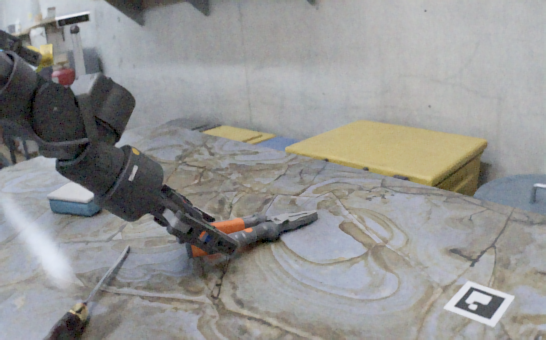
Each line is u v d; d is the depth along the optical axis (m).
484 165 1.201
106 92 0.453
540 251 0.468
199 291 0.478
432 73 1.239
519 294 0.403
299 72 1.616
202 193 0.749
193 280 0.500
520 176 0.989
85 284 0.502
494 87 1.112
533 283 0.414
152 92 2.437
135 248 0.583
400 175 0.966
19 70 0.336
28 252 0.587
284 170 0.819
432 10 1.173
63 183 0.866
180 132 1.168
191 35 2.023
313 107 1.618
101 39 2.757
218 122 2.065
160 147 1.048
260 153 0.929
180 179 0.824
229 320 0.426
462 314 0.392
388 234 0.559
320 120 1.613
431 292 0.433
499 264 0.460
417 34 1.234
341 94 1.508
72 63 3.152
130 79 2.592
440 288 0.437
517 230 0.523
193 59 2.065
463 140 1.130
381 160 1.040
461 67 1.166
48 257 0.570
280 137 1.709
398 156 1.056
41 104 0.364
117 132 0.463
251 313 0.434
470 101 1.178
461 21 1.121
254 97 1.834
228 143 1.023
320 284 0.471
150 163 0.475
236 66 1.858
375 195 0.677
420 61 1.256
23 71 0.341
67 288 0.495
